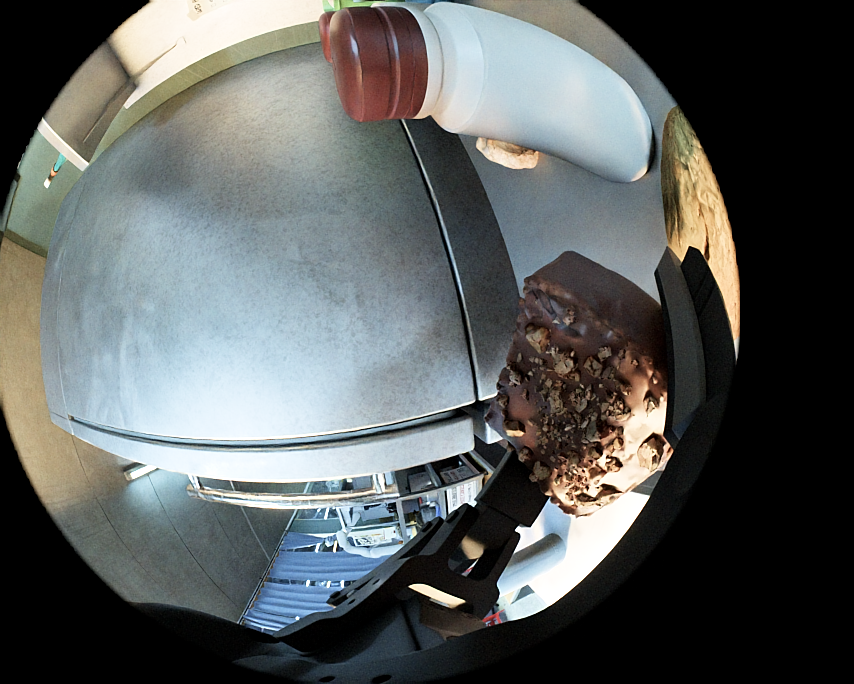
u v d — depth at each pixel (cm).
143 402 23.4
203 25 15.3
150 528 71.3
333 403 23.6
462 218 25.9
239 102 29.6
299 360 24.2
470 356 24.7
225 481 191.0
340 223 25.9
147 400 23.5
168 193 27.3
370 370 24.0
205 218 26.4
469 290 24.9
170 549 74.1
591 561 8.7
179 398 23.6
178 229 26.4
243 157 27.6
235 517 175.9
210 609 49.6
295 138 27.8
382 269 25.2
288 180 26.8
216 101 30.2
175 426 23.1
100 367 24.0
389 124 27.9
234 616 61.8
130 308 25.1
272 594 119.8
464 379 23.7
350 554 202.9
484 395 23.5
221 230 26.1
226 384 23.9
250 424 23.3
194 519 121.1
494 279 25.0
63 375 23.5
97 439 22.3
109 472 65.9
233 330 24.6
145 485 92.3
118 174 29.1
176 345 24.4
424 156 27.1
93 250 26.8
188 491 25.1
